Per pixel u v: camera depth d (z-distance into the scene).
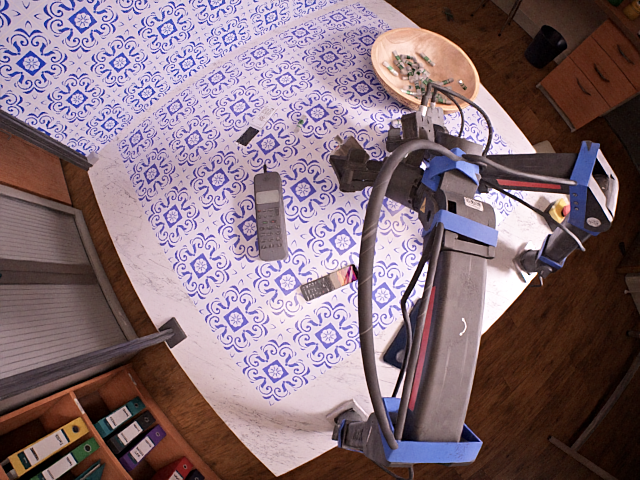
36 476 0.460
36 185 1.034
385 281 0.630
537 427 1.214
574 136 1.511
